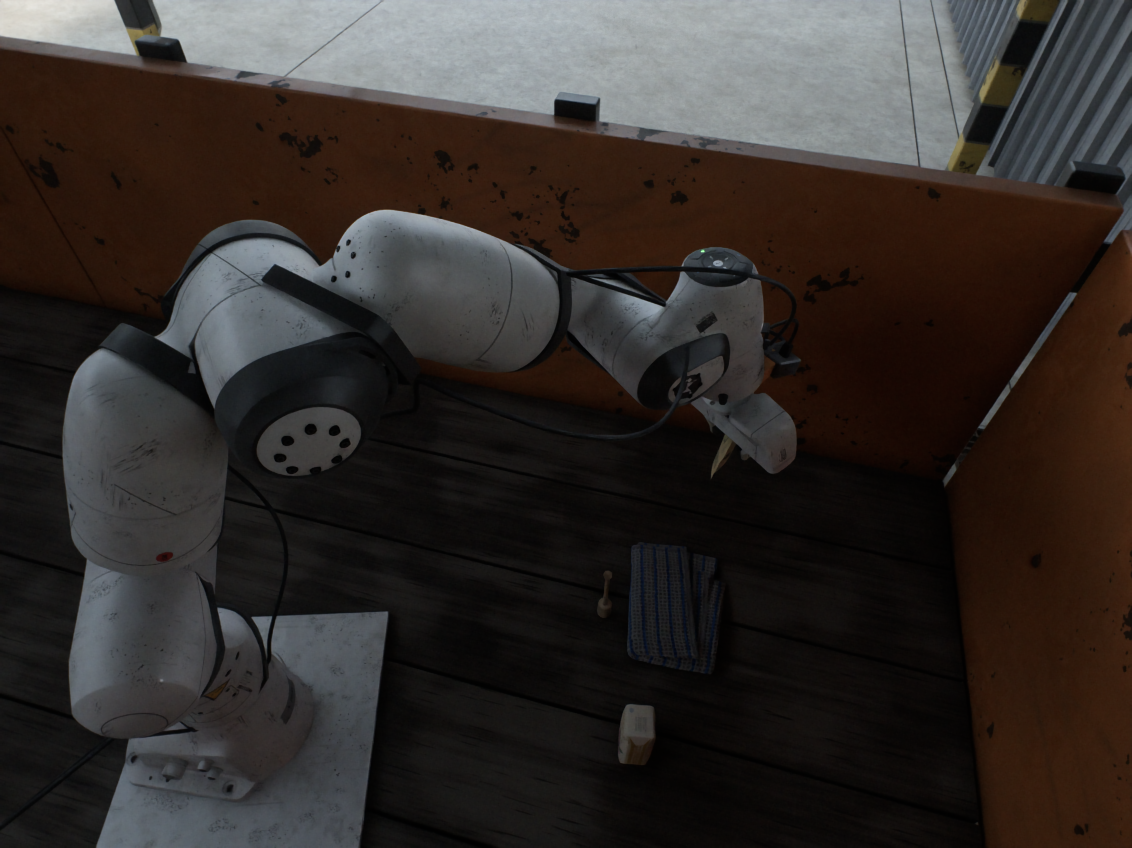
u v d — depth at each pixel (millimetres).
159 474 504
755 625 1046
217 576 1082
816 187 921
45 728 930
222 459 553
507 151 998
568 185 1012
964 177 890
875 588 1091
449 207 1092
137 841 839
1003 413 1067
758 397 863
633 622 1025
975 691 971
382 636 1014
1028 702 837
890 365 1091
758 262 1022
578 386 1301
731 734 942
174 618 628
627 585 1086
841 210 935
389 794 886
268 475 486
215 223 1243
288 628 1019
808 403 1188
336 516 1159
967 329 1013
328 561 1103
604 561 1113
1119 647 700
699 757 922
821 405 1184
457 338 534
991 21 4227
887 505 1196
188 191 1206
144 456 490
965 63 4583
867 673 1001
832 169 900
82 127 1166
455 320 522
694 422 1291
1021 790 814
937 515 1184
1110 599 729
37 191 1302
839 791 899
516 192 1042
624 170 973
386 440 1269
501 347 562
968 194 879
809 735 943
